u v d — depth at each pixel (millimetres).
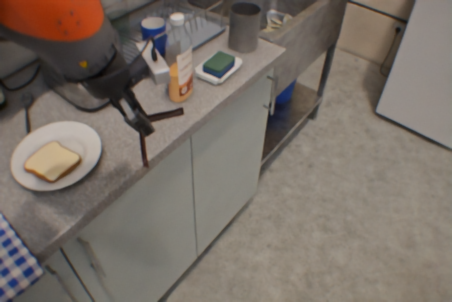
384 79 2709
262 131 1485
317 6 1475
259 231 1779
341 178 2024
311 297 1551
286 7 1994
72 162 828
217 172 1303
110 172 837
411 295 1553
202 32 1281
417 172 2068
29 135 880
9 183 802
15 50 1071
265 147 1891
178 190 1123
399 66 2086
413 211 1876
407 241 1749
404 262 1669
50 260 771
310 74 2707
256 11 1178
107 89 529
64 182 787
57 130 903
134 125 574
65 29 414
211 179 1288
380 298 1546
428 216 1854
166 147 903
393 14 2532
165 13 1378
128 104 561
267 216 1841
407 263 1665
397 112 2264
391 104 2261
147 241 1107
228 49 1214
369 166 2091
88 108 962
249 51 1200
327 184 1992
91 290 965
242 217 1833
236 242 1734
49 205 766
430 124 2160
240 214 1845
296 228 1796
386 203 1910
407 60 2034
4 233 706
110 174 833
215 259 1670
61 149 856
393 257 1688
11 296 632
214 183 1326
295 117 2059
